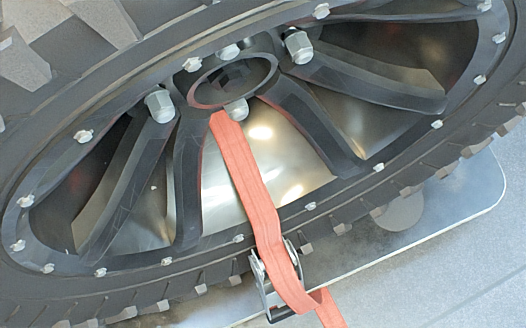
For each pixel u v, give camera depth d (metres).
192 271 0.799
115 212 0.656
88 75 0.391
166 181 0.738
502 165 1.072
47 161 0.462
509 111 0.743
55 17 0.330
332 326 1.003
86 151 0.533
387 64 0.680
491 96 0.714
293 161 0.771
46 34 0.335
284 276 0.805
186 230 0.727
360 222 0.946
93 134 0.536
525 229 1.045
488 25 0.570
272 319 0.868
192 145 0.686
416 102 0.687
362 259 0.933
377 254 0.935
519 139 1.084
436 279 1.024
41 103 0.397
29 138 0.431
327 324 1.003
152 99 0.614
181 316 0.909
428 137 0.746
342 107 0.745
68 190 0.651
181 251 0.744
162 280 0.783
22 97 0.367
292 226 0.819
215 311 0.912
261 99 0.695
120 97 0.433
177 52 0.424
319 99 0.748
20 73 0.337
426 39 0.662
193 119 0.670
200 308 0.912
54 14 0.329
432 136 0.752
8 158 0.440
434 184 0.962
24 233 0.554
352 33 0.721
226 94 0.654
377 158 0.751
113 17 0.332
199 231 0.742
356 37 0.718
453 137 0.768
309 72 0.668
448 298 1.016
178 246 0.737
